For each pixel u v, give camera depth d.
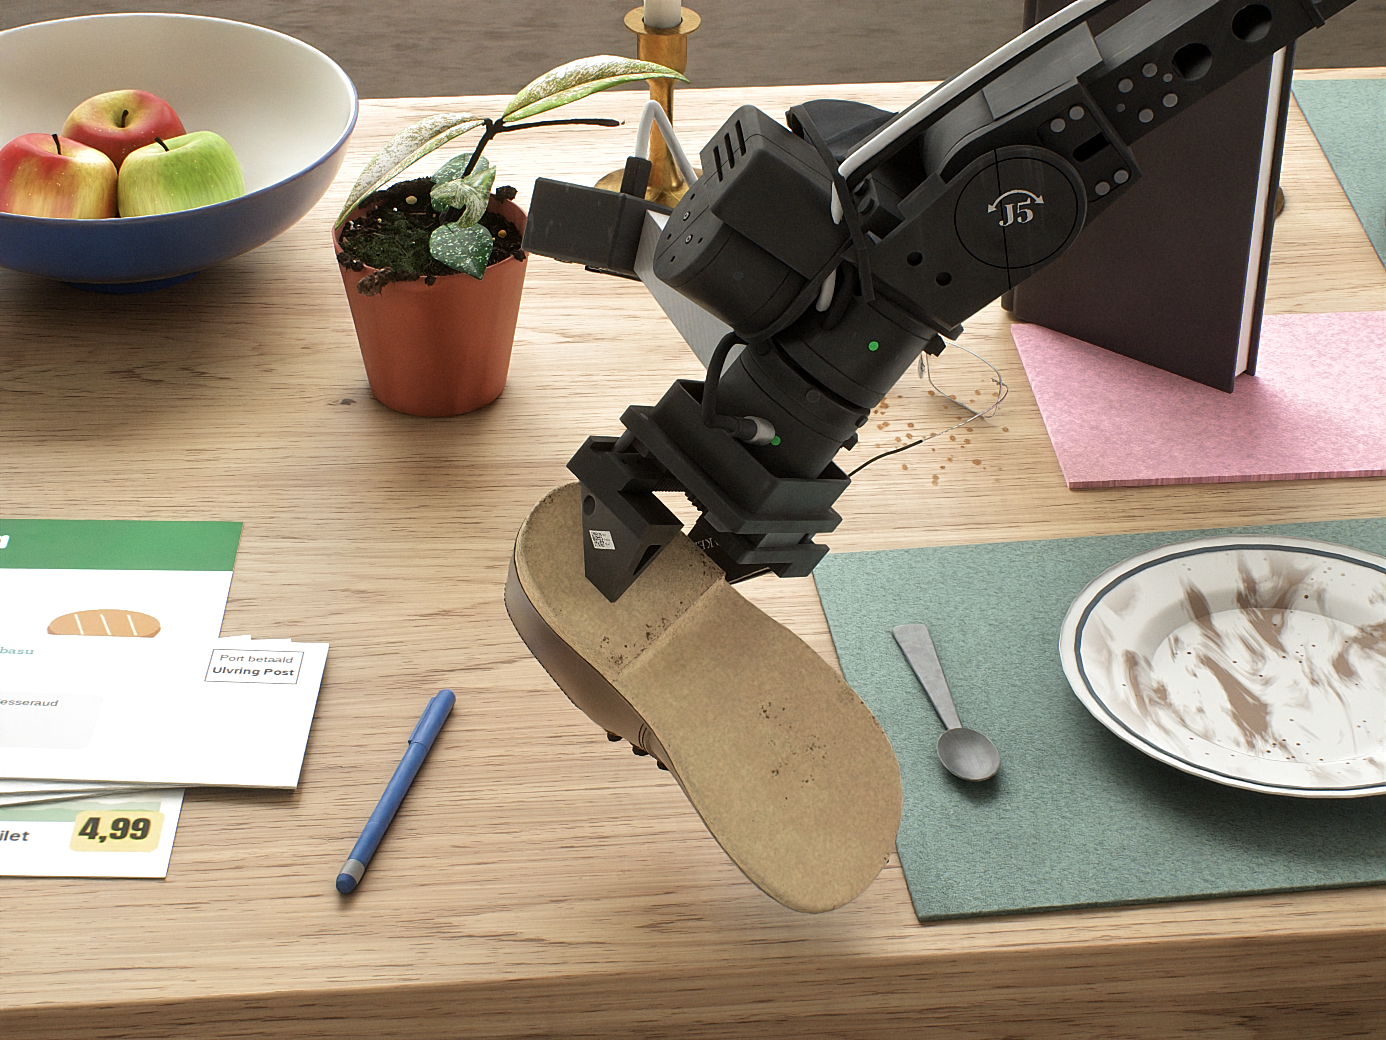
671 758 1.316
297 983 1.310
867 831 1.324
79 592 1.546
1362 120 2.004
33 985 1.307
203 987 1.308
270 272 1.823
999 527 1.608
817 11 2.558
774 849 1.309
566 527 1.332
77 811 1.402
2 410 1.690
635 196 1.374
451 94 2.564
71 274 1.714
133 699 1.465
